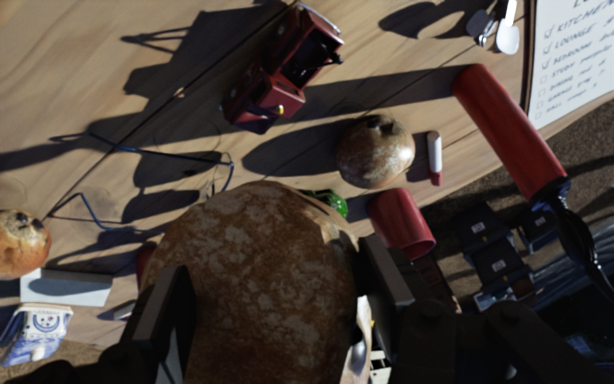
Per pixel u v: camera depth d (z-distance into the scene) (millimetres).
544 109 508
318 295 108
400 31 335
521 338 72
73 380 75
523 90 464
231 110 318
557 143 2405
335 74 355
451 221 2936
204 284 128
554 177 312
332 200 488
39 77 259
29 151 314
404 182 579
